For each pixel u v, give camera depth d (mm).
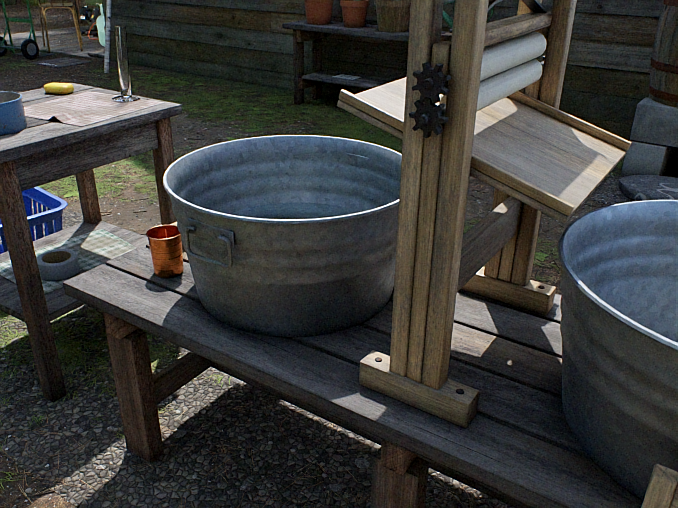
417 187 901
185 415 1713
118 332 1389
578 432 978
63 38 7760
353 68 4921
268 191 1566
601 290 1157
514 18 1011
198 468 1544
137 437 1544
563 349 1006
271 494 1475
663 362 763
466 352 1199
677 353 743
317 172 1559
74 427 1667
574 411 977
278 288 1167
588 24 3897
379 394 1086
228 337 1234
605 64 3924
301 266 1136
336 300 1206
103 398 1772
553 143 1047
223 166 1485
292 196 1580
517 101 1177
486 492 1327
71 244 2039
